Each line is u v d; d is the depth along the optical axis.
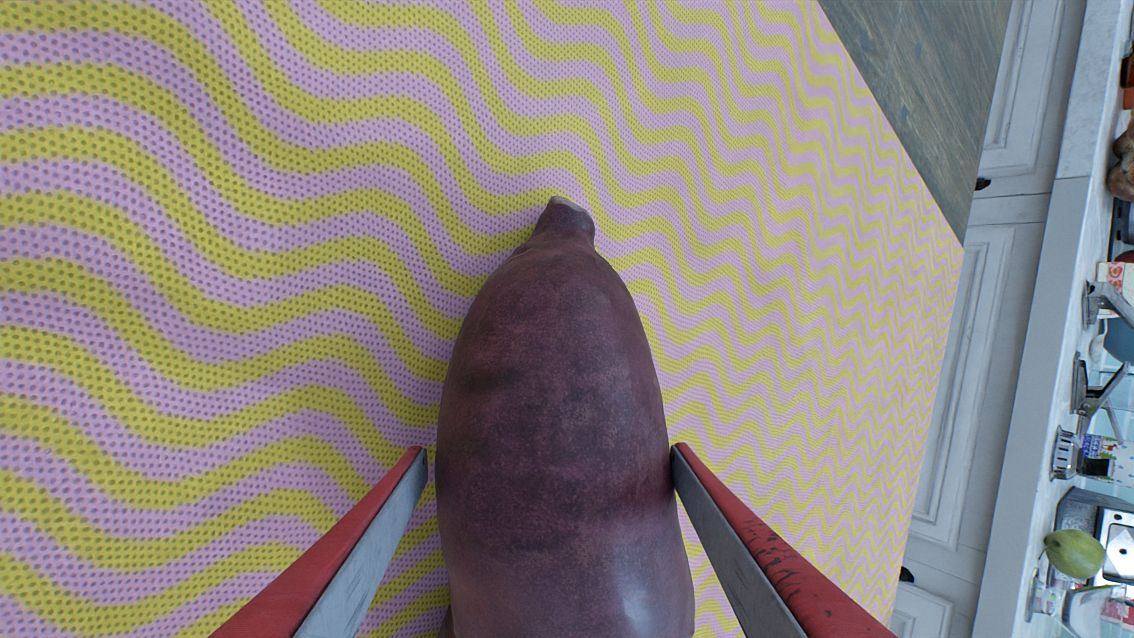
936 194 0.479
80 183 0.109
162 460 0.123
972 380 0.772
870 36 0.354
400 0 0.148
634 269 0.222
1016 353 0.759
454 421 0.124
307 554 0.085
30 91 0.103
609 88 0.203
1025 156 0.799
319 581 0.078
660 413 0.134
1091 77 0.747
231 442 0.131
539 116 0.183
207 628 0.132
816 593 0.075
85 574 0.116
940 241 0.496
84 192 0.110
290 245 0.136
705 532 0.108
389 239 0.152
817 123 0.315
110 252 0.113
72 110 0.107
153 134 0.116
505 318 0.130
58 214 0.107
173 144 0.118
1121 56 0.776
